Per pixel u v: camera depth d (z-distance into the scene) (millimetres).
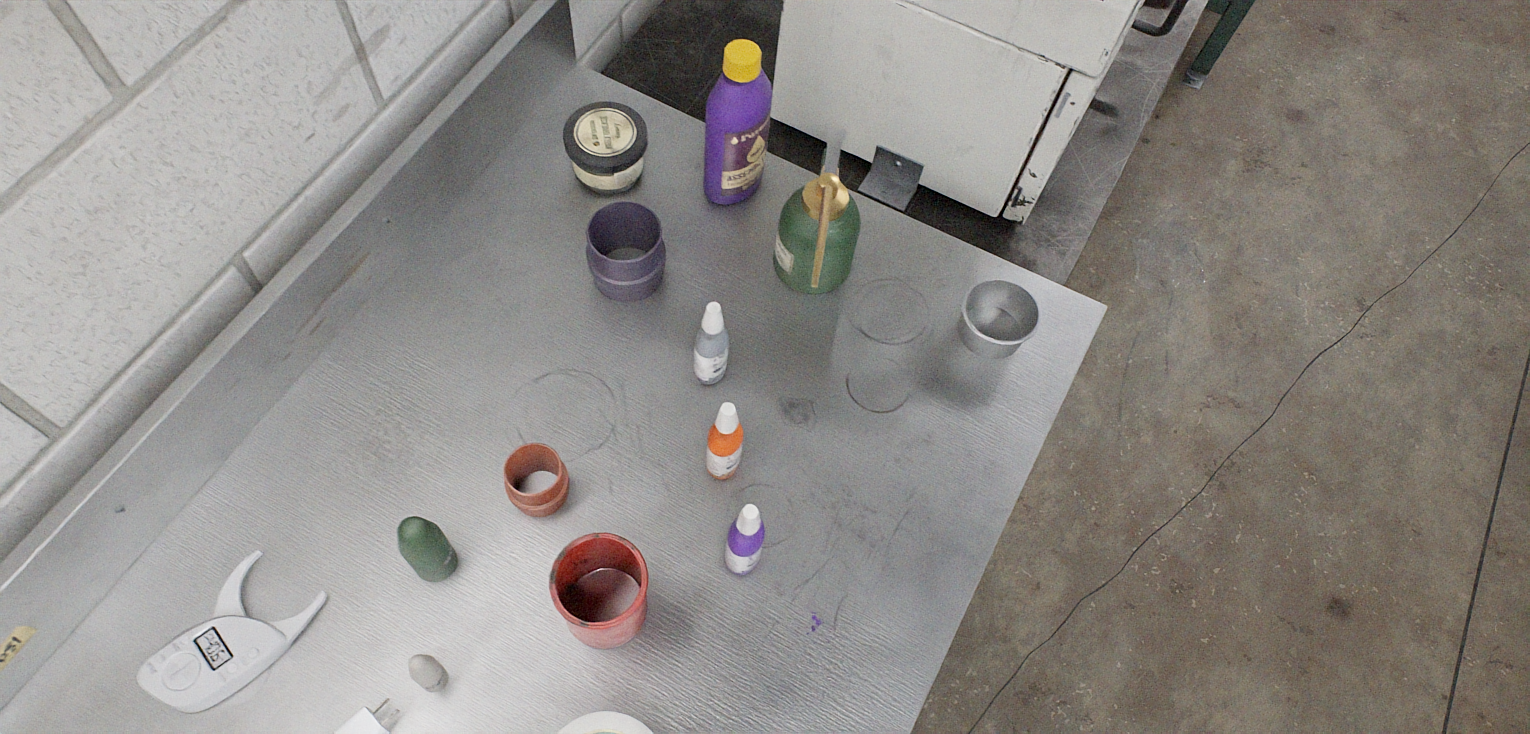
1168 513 1874
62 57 660
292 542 900
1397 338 2064
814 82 1146
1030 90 1002
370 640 863
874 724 843
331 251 926
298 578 885
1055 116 1015
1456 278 2137
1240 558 1838
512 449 947
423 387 975
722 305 1028
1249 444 1944
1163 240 2160
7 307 711
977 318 1026
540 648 863
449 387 975
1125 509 1875
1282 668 1748
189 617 867
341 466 935
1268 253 2153
